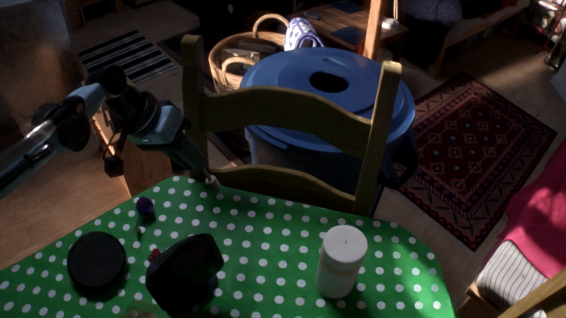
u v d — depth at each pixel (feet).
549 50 10.792
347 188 3.882
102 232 2.451
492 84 8.953
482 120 7.761
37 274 2.225
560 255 3.898
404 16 8.564
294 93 2.549
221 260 2.147
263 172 2.977
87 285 2.134
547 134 7.577
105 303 2.147
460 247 5.451
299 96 2.548
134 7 11.377
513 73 9.541
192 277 2.014
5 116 7.254
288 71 4.107
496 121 7.780
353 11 7.807
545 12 11.033
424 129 7.397
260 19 6.316
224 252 2.512
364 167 2.630
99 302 2.145
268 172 2.969
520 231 4.156
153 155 5.582
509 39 11.298
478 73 9.284
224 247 2.540
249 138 4.230
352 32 7.028
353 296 2.317
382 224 2.730
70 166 6.272
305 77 4.036
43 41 5.459
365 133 2.544
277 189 3.051
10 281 2.169
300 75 4.060
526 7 11.501
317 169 3.657
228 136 6.804
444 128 7.462
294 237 2.627
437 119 7.660
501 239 4.628
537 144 7.295
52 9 5.286
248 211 2.768
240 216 2.732
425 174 6.515
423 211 5.936
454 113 7.859
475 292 4.047
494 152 7.030
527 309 2.550
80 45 9.635
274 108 2.639
